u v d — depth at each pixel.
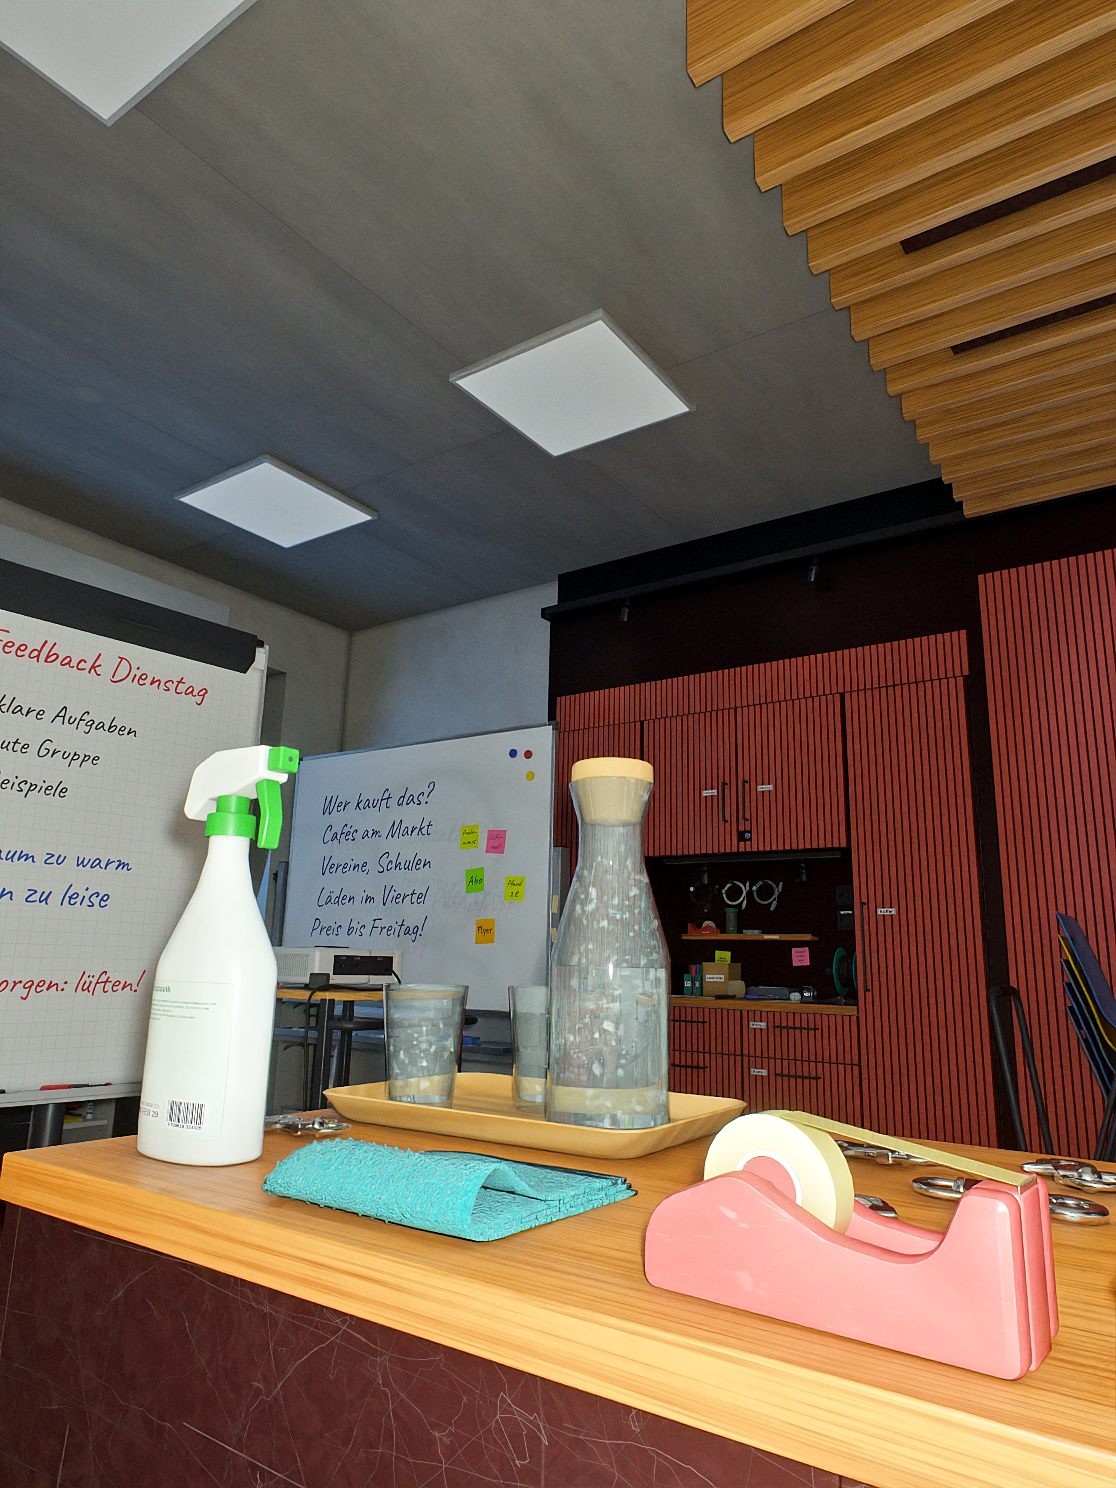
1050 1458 0.274
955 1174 0.631
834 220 2.330
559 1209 0.497
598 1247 0.448
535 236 2.657
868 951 3.625
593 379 3.250
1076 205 2.156
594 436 3.601
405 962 3.176
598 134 2.325
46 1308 0.569
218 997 0.615
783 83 1.907
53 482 4.126
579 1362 0.363
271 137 2.358
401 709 5.523
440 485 4.064
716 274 2.784
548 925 2.880
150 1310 0.515
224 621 4.983
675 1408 0.339
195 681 2.231
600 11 2.025
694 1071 3.933
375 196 2.532
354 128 2.326
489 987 2.961
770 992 4.139
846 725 3.849
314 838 3.549
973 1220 0.324
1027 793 3.416
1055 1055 3.207
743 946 4.409
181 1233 0.507
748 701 4.121
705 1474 0.332
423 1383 0.406
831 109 2.019
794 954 4.263
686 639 4.364
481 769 3.154
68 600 1.997
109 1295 0.538
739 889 4.475
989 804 3.481
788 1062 3.724
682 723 4.296
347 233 2.664
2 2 2.008
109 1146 0.650
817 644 3.990
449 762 3.241
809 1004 3.710
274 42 2.112
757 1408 0.323
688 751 4.251
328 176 2.471
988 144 1.991
